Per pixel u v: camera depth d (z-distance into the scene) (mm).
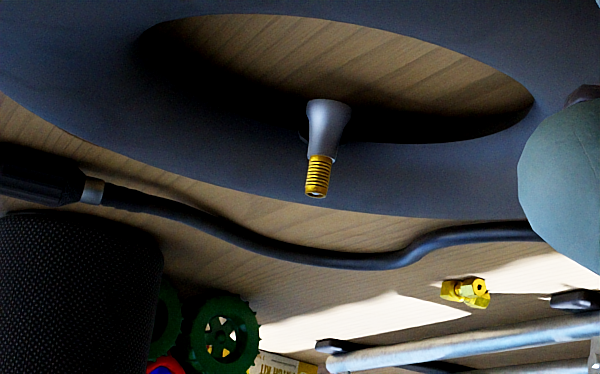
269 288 783
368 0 272
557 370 867
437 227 581
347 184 429
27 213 641
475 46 291
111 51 332
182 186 563
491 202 421
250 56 394
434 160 413
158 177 552
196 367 795
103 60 338
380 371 1105
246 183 433
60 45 319
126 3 286
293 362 1095
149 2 285
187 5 286
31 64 334
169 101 384
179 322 781
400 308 794
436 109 424
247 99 414
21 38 316
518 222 548
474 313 780
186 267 749
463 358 969
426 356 845
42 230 629
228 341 817
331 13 282
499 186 409
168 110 387
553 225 100
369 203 440
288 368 1090
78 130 393
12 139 518
